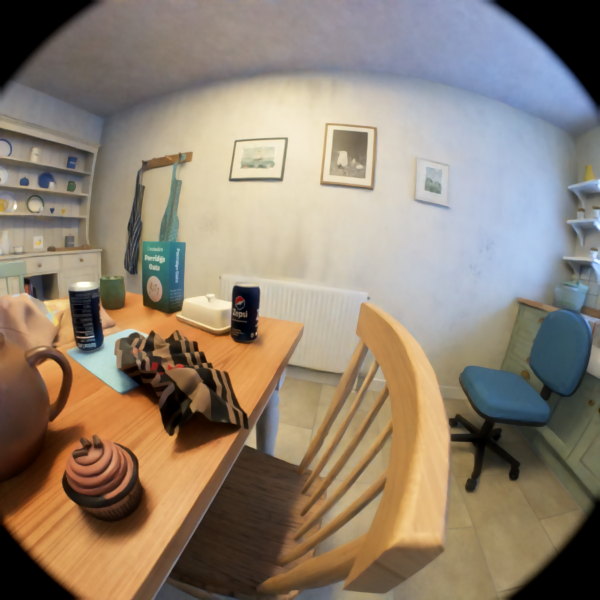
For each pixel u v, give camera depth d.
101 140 1.759
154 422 0.224
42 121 1.044
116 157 1.757
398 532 0.051
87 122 1.512
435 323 1.501
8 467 0.078
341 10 0.678
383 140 1.313
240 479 0.450
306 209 1.532
